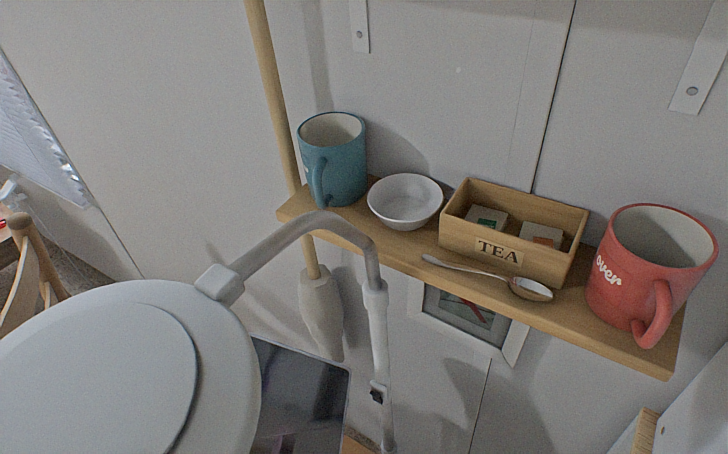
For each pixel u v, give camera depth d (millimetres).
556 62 396
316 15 508
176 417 212
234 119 718
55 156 1251
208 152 826
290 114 638
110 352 238
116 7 703
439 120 507
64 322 257
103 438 206
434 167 554
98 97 930
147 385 223
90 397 220
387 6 455
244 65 626
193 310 265
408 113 524
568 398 699
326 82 563
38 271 872
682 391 562
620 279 385
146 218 1224
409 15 448
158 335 245
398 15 454
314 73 565
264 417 685
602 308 420
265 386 669
